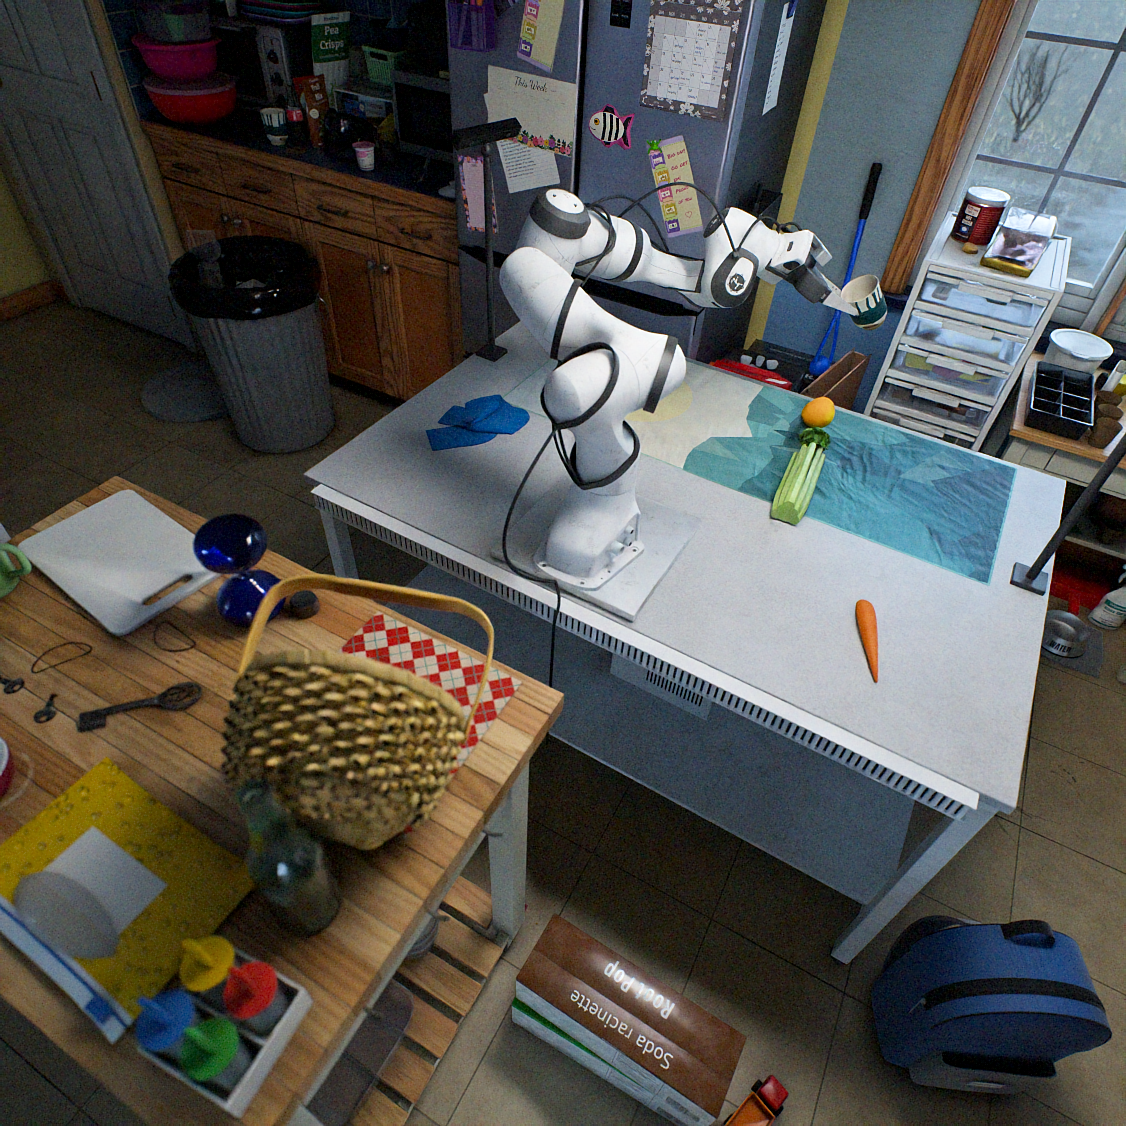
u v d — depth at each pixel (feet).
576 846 5.867
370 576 7.828
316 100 8.133
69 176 9.828
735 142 5.736
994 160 6.972
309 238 8.660
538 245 4.168
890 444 5.620
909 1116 4.725
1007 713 3.910
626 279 4.691
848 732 3.787
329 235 8.483
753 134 6.064
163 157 9.017
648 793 6.222
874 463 5.436
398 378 9.375
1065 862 5.979
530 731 3.191
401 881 2.714
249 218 8.938
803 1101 4.753
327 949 2.539
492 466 5.183
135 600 3.559
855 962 5.362
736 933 5.462
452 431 5.442
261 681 2.428
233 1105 2.133
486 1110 4.636
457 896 5.166
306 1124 2.794
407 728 2.409
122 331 11.144
